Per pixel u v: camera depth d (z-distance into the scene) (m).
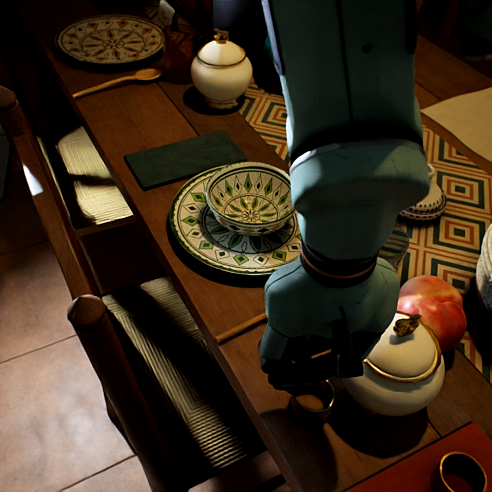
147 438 0.653
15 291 1.611
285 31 0.261
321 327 0.428
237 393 0.640
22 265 1.683
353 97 0.274
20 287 1.622
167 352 0.983
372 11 0.240
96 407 1.370
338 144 0.306
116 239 1.787
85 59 1.080
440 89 1.128
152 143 0.931
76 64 1.105
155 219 0.799
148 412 0.628
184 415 0.899
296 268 0.424
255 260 0.730
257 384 0.619
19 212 1.847
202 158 0.898
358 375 0.385
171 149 0.910
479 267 0.679
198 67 0.959
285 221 0.734
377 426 0.592
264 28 1.051
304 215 0.358
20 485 1.227
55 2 1.308
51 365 1.445
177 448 0.858
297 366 0.511
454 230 0.821
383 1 0.241
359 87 0.268
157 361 0.968
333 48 0.254
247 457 0.869
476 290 0.739
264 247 0.762
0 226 1.795
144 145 0.926
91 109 0.993
